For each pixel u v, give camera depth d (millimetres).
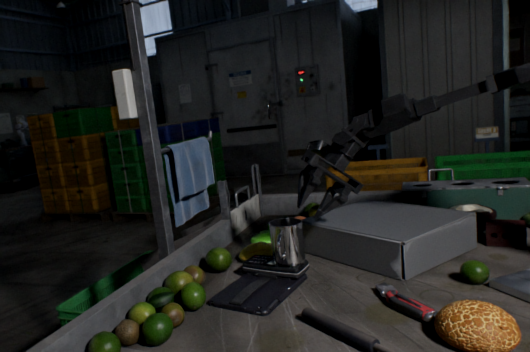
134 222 4890
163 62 7334
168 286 924
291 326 769
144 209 4764
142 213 4798
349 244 990
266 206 1554
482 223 1072
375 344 651
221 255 1045
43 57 10716
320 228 1060
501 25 3789
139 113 990
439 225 946
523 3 6866
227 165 7100
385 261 914
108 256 3746
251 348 715
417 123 4241
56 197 5342
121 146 4726
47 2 10707
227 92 6843
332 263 1034
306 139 6539
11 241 4753
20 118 9866
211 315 850
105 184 5276
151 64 10389
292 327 765
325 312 803
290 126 6605
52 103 10745
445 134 4155
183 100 7312
